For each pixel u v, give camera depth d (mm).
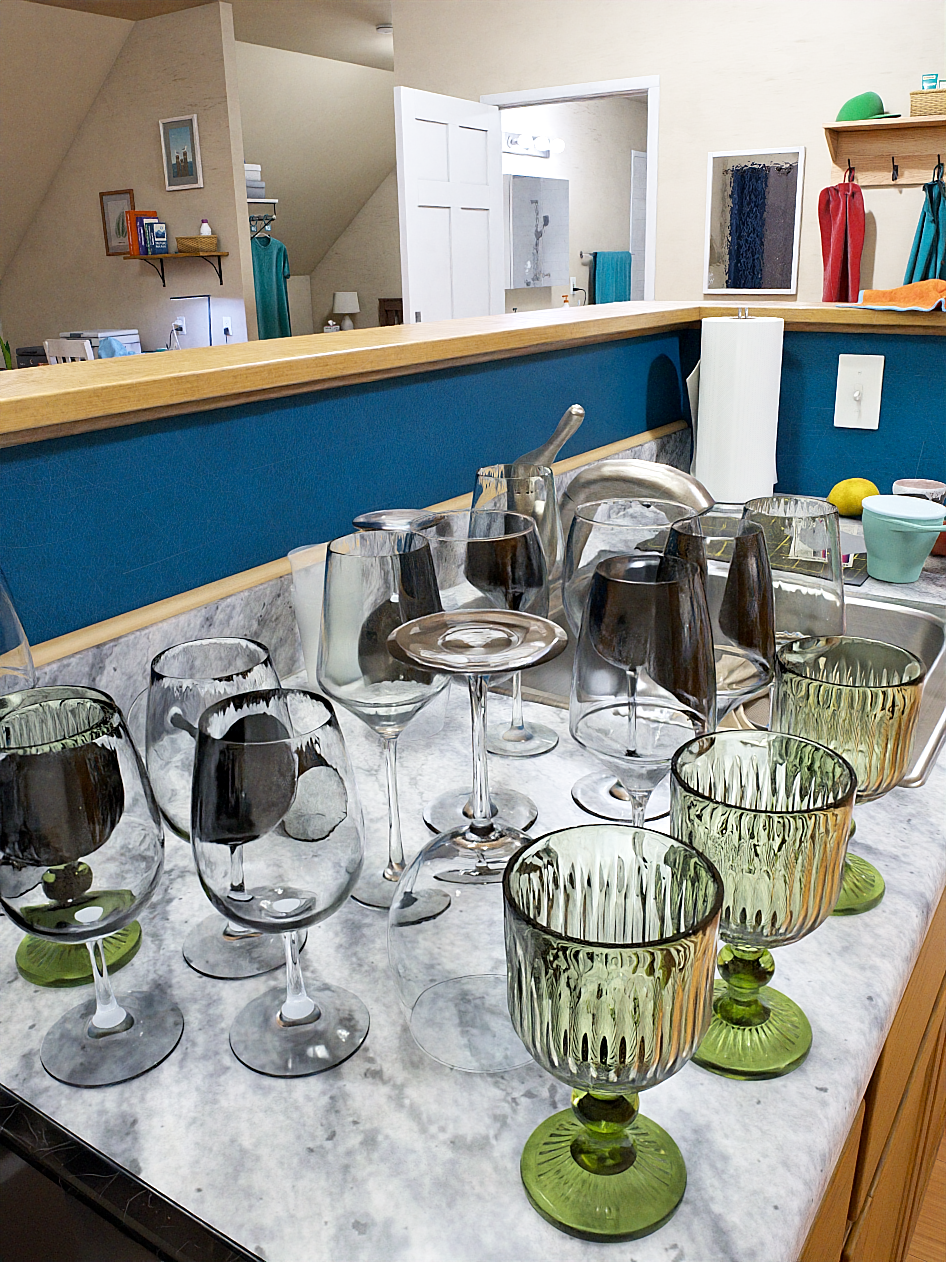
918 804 755
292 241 9784
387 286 10113
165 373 822
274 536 1003
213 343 6682
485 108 5025
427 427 1183
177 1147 474
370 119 8723
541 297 6822
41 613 798
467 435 1254
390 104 8696
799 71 4324
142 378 795
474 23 5056
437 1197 446
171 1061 528
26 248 7436
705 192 4699
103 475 825
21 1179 450
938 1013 893
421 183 4679
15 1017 560
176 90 6226
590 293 7378
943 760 819
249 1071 520
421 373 1156
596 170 7157
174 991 580
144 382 795
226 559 954
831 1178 509
